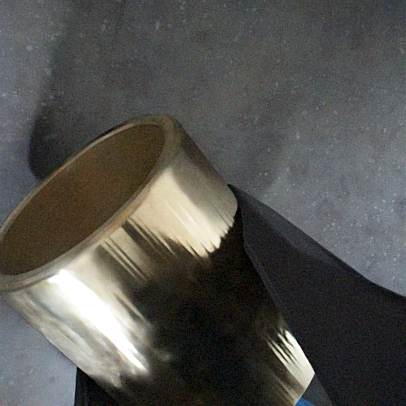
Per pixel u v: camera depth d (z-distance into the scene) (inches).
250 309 4.08
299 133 5.82
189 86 5.27
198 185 3.90
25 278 3.64
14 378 5.26
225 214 4.06
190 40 5.17
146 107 5.16
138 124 4.56
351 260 6.45
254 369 4.14
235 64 5.39
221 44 5.29
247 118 5.56
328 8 5.63
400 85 6.16
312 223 6.13
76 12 4.75
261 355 4.15
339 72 5.84
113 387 4.19
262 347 4.15
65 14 4.72
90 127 5.01
